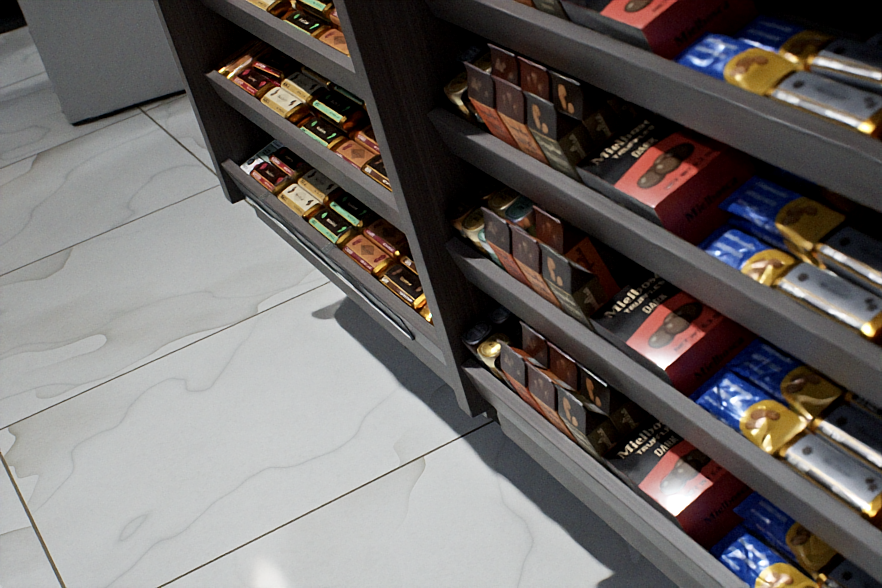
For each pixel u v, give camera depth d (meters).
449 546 1.999
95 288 2.926
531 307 1.543
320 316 2.624
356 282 2.034
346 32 1.596
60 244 3.148
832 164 1.051
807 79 1.099
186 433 2.392
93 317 2.820
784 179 1.277
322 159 2.005
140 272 2.942
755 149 1.145
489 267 1.630
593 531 1.958
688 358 1.349
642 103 1.276
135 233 3.109
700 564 1.379
